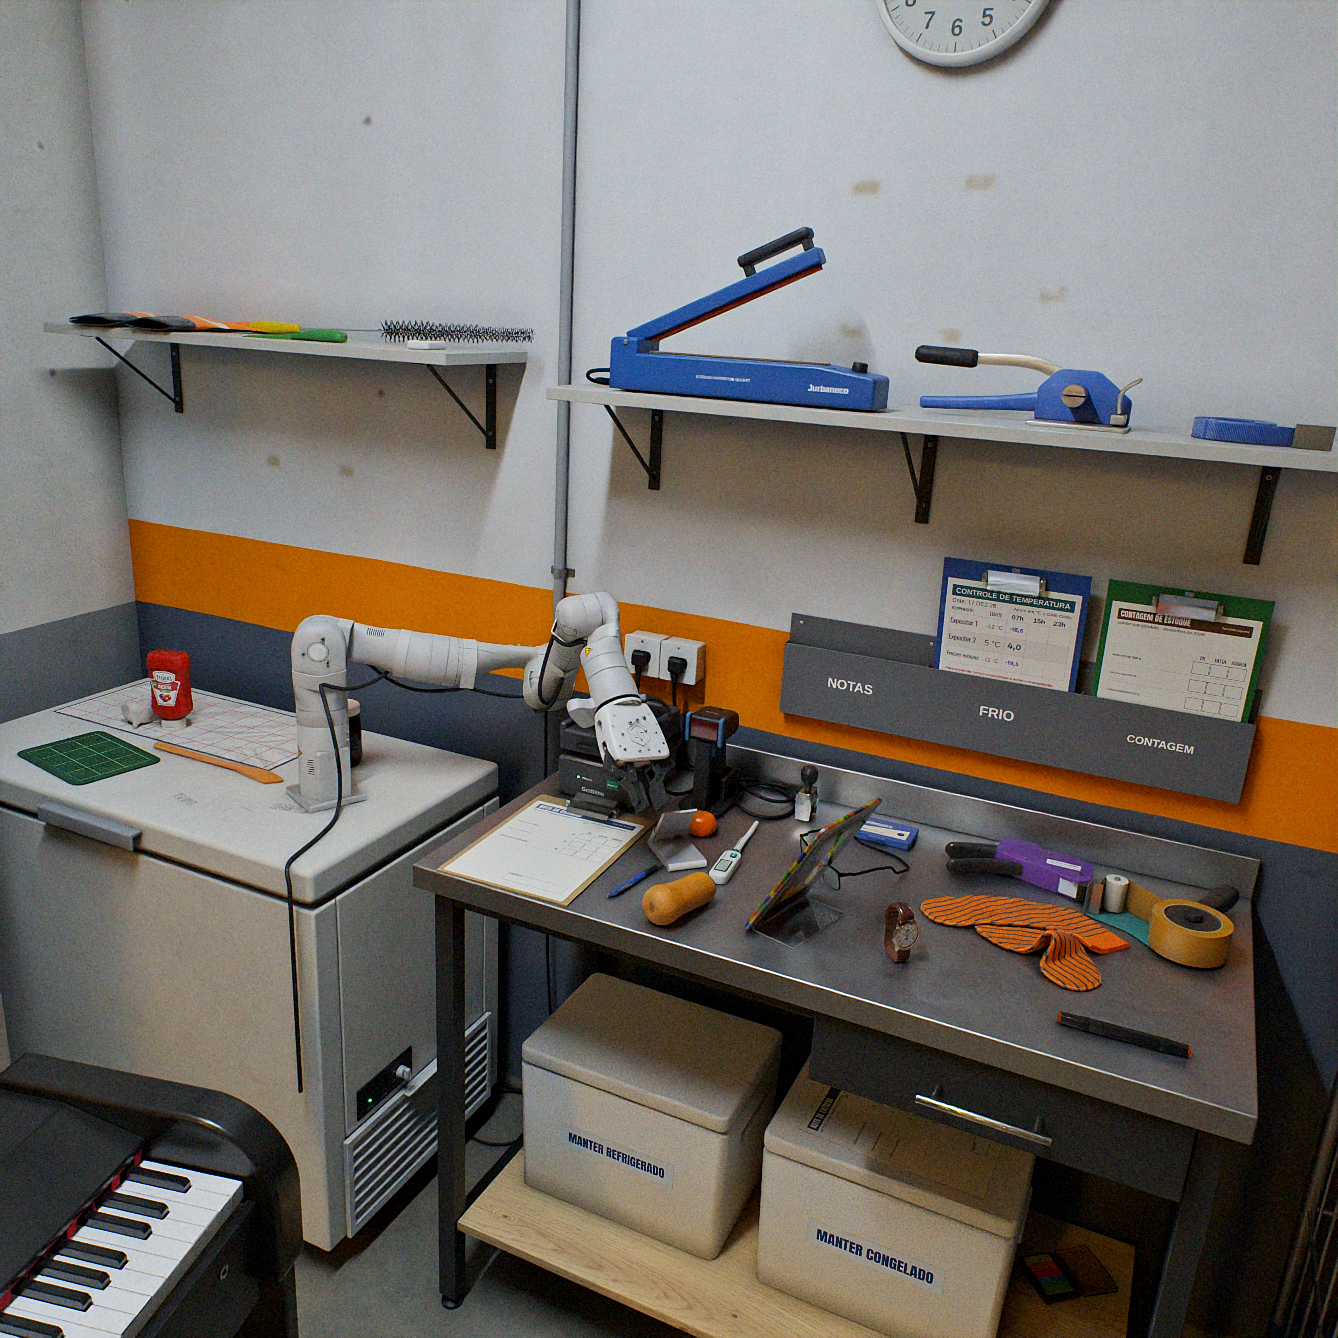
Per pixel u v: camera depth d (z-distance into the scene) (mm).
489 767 2308
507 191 2093
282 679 2656
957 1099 1490
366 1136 2118
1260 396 1655
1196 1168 1391
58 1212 1235
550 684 2062
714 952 1591
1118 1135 1405
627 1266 1935
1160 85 1612
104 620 2735
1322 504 1655
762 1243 1890
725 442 2031
